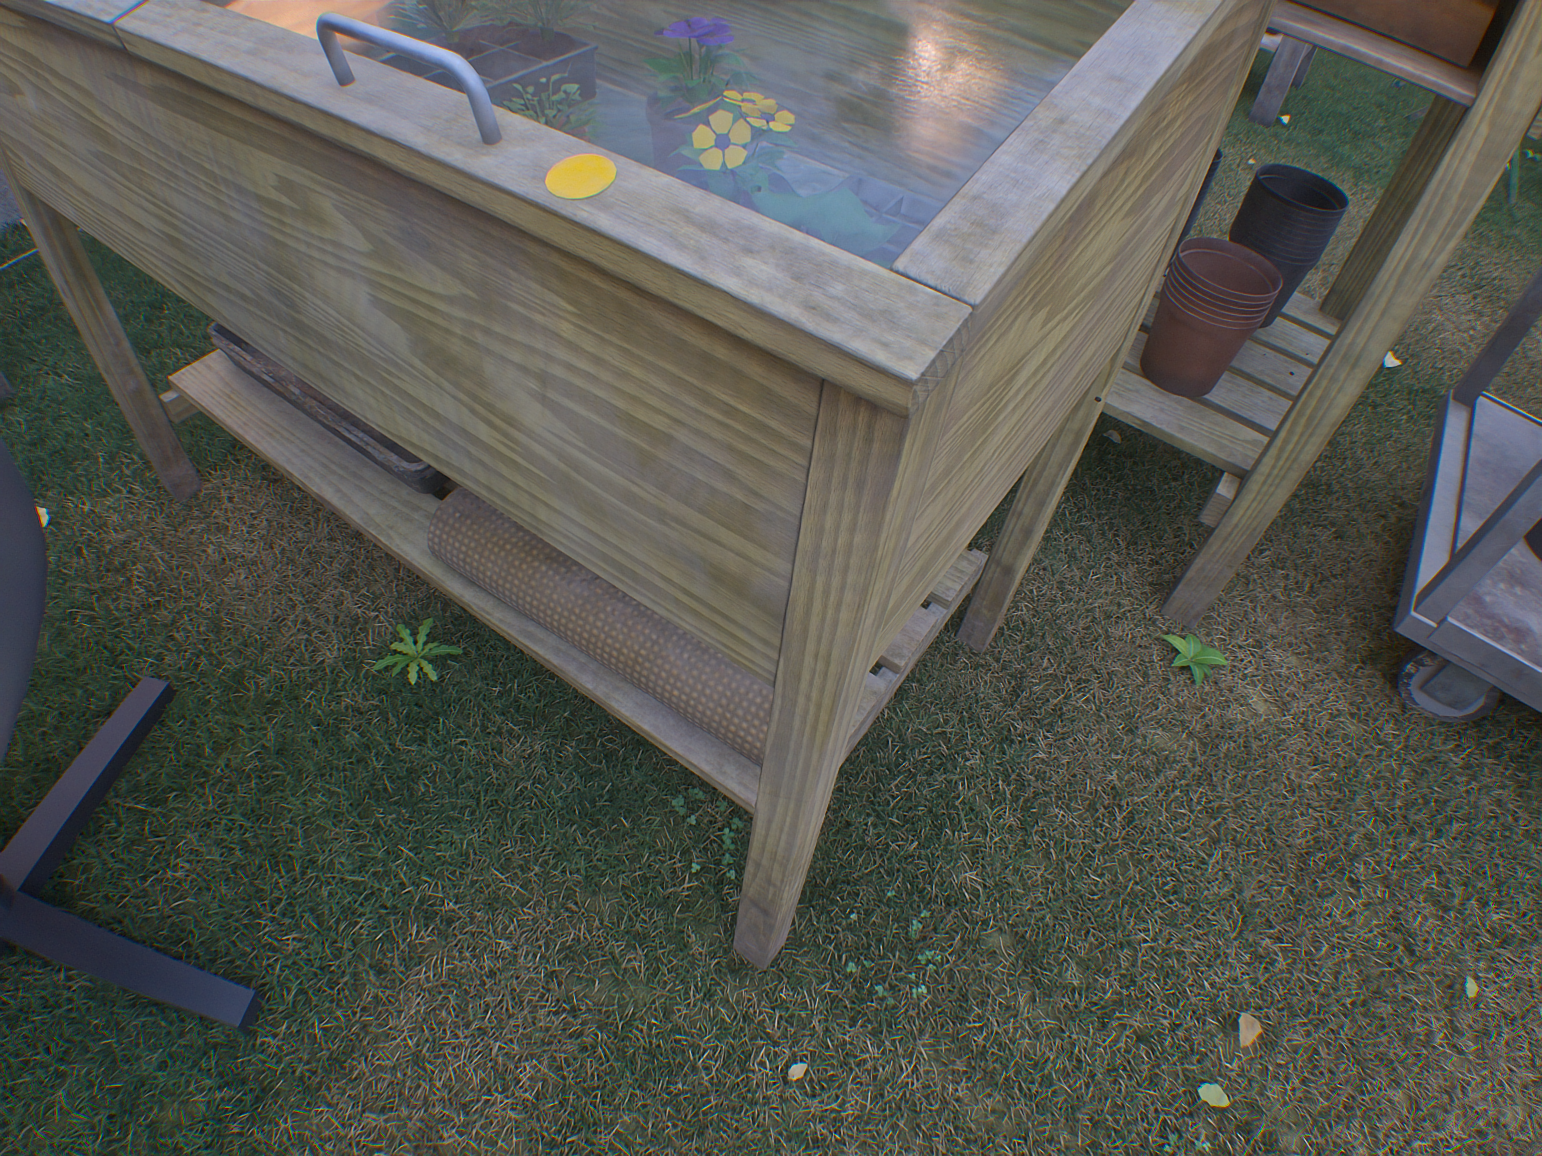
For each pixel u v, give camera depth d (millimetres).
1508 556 1034
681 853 927
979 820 968
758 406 362
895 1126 774
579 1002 813
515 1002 811
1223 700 1106
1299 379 1171
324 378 611
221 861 871
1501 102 639
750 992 837
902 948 882
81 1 466
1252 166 2193
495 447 520
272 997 785
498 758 969
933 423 338
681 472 423
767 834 626
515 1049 778
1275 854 963
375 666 1016
